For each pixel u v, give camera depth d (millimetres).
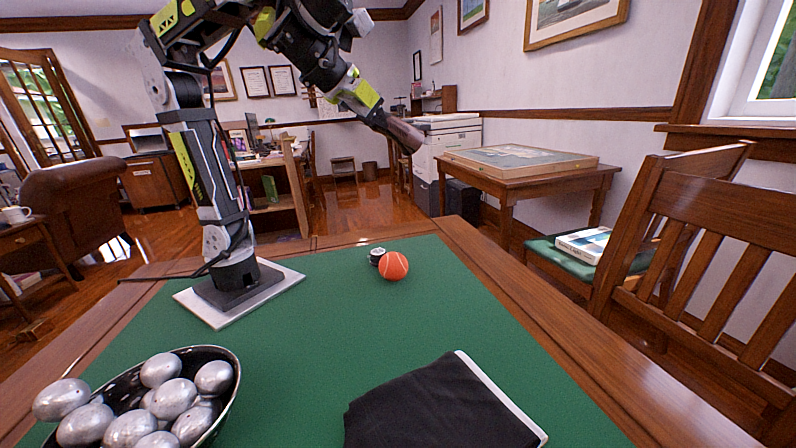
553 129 1923
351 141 4837
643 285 762
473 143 2768
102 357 495
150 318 586
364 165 4785
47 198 2131
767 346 544
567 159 1551
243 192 585
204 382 346
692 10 1134
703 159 895
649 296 749
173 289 683
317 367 439
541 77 1951
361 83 377
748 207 566
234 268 594
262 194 2712
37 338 1735
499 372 405
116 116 4014
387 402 359
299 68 407
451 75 3243
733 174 972
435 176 2800
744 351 575
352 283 645
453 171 1992
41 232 2039
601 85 1548
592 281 1118
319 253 797
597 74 1559
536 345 444
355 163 4988
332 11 347
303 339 496
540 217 2189
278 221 2840
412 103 4233
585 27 1548
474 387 363
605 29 1478
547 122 1964
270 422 366
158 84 458
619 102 1469
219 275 592
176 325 559
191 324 558
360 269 699
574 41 1663
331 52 399
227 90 4169
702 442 307
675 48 1207
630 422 331
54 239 2233
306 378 422
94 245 2600
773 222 534
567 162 1482
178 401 317
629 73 1400
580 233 1343
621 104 1461
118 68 3830
